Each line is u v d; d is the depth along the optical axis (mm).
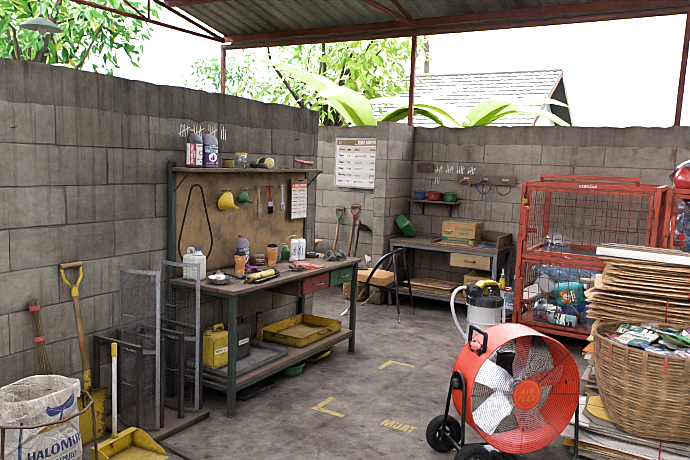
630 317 3835
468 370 3138
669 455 3249
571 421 3441
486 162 6659
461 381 3138
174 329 3953
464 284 6348
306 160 5174
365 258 7217
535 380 3277
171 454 3246
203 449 3311
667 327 3667
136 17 7119
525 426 3326
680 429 3115
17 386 2718
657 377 3072
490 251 6092
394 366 4747
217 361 3954
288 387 4234
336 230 7620
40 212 3119
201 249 3864
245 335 4198
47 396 2579
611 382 3263
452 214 6912
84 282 3383
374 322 6004
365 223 7500
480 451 3018
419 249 7161
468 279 6323
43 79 3066
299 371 4469
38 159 3083
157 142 3738
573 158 6200
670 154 5762
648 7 6013
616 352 3204
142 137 3635
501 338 3133
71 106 3215
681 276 3733
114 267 3548
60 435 2659
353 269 4954
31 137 3040
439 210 6988
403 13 6674
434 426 3331
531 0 6269
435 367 4762
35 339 3085
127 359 3431
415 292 6571
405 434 3580
